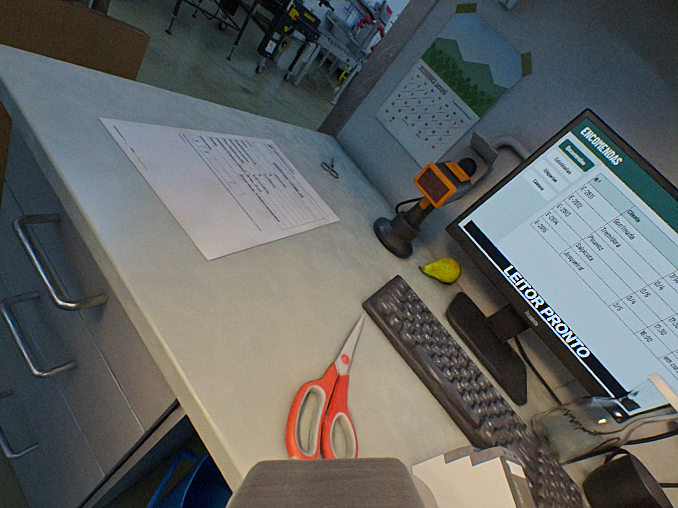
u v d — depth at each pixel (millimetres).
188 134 439
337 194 650
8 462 730
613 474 506
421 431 369
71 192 274
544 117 657
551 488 437
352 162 857
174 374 243
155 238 299
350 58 4750
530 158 556
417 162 796
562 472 475
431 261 767
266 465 60
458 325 596
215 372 256
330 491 51
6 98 303
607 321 543
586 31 602
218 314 291
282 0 3343
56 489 542
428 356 444
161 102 447
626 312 528
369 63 810
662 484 610
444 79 732
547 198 553
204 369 252
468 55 699
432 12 724
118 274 258
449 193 513
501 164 711
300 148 677
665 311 503
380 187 862
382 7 5137
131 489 834
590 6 593
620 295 528
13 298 391
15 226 305
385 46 782
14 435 621
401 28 757
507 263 603
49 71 346
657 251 495
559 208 547
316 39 3989
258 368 283
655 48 561
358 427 314
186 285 289
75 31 762
